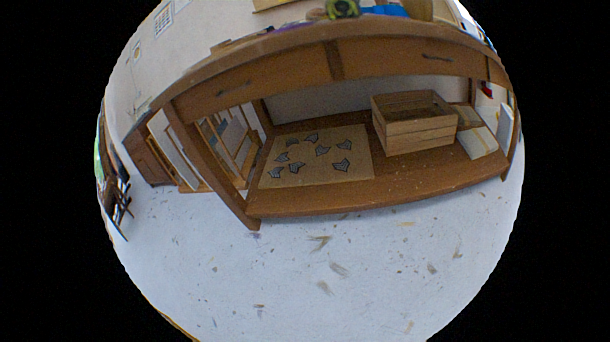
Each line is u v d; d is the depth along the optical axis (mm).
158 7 551
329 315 612
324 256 856
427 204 886
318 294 710
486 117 1181
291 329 575
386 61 428
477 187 801
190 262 934
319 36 370
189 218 1238
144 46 907
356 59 437
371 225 913
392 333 426
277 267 859
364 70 455
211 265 911
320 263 832
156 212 1381
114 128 1616
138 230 1230
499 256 295
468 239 619
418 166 872
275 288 769
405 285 618
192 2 765
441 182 758
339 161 1028
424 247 722
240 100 536
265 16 974
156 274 822
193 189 1370
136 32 616
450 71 399
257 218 1056
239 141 1345
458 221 729
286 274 821
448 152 867
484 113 1181
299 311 654
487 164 691
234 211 929
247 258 925
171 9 715
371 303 608
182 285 784
